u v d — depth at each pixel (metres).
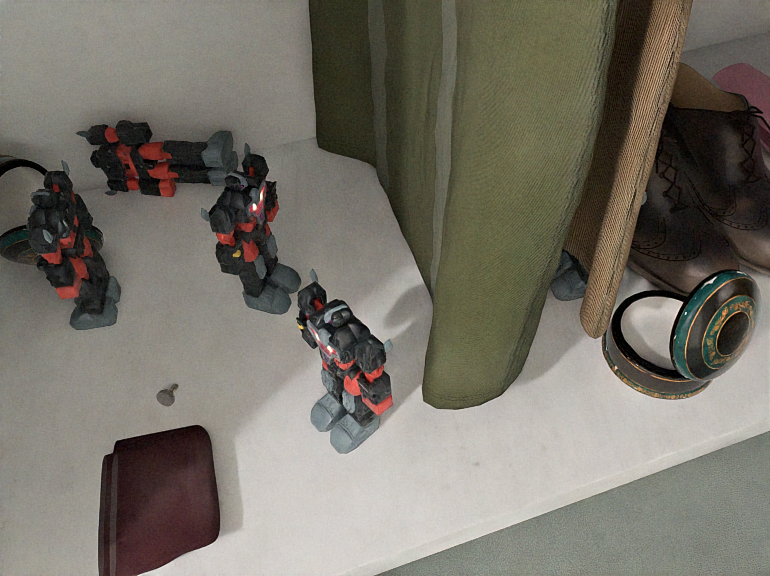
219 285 0.755
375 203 0.832
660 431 0.627
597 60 0.322
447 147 0.481
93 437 0.639
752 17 1.023
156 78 0.784
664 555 0.690
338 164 0.881
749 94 0.877
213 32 0.766
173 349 0.701
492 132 0.370
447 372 0.535
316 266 0.769
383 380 0.529
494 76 0.351
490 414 0.643
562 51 0.321
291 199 0.841
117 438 0.638
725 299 0.565
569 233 0.575
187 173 0.808
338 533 0.575
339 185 0.855
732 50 1.025
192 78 0.799
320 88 0.739
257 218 0.645
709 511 0.718
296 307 0.732
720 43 1.038
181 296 0.747
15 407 0.662
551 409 0.644
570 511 0.722
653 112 0.366
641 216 0.731
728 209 0.745
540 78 0.334
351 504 0.591
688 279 0.698
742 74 0.904
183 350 0.700
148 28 0.739
